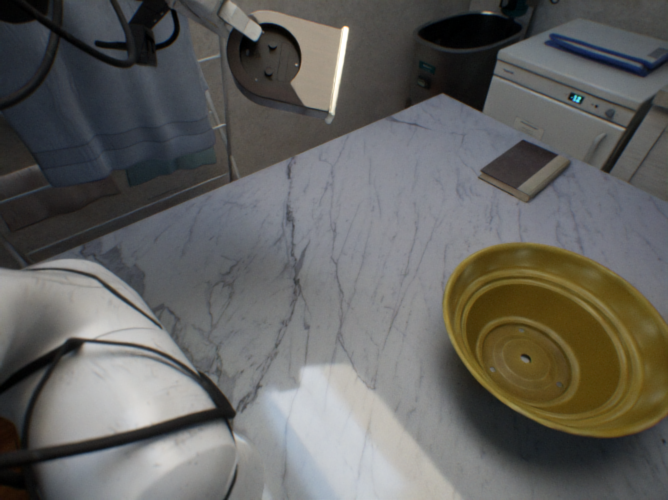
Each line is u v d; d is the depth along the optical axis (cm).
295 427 60.0
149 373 25.9
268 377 65.3
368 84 184.3
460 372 65.9
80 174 81.7
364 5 157.9
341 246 85.4
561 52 133.8
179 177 151.3
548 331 69.8
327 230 88.8
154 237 87.4
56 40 34.2
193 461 23.2
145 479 21.7
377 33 170.1
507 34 165.6
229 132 118.3
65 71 72.0
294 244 85.9
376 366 66.6
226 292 77.1
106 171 85.0
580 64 127.2
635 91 114.5
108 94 76.5
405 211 93.1
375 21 165.8
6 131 110.2
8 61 65.5
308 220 91.0
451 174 102.8
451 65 156.1
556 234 87.8
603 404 55.0
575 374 64.4
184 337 70.4
